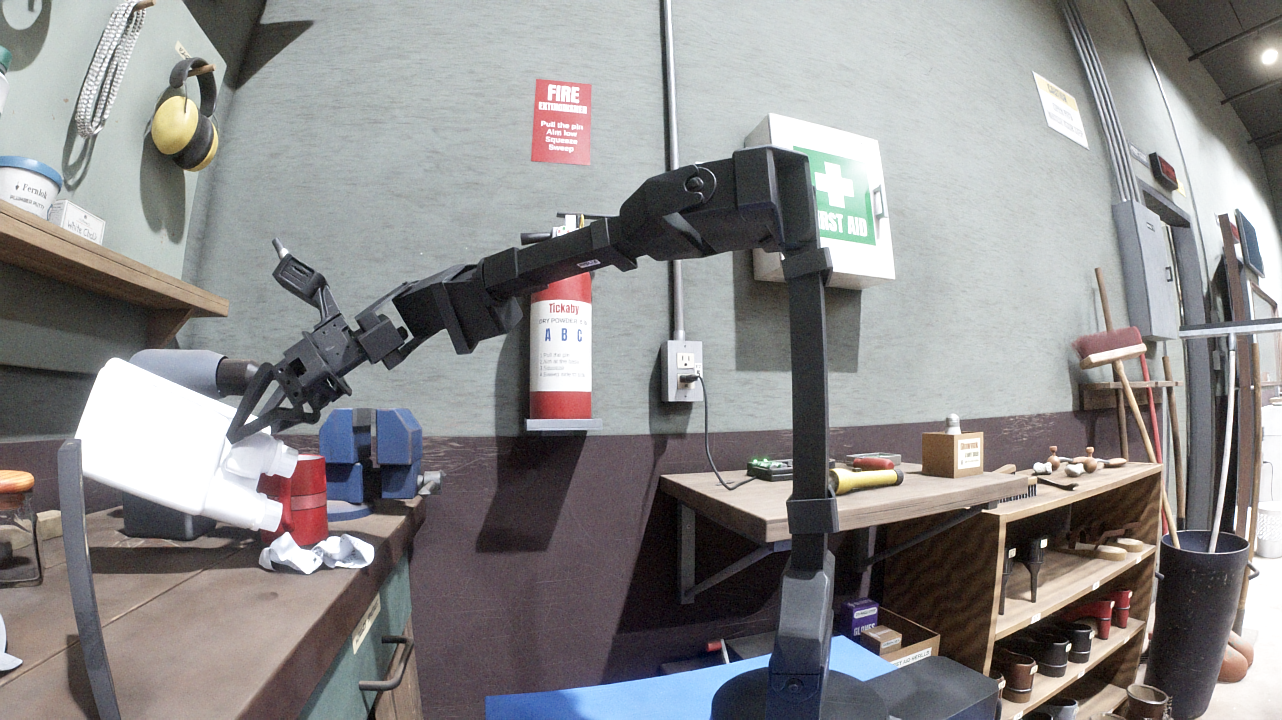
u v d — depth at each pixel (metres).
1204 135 2.343
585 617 0.911
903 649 0.787
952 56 1.330
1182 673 0.831
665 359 0.959
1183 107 2.210
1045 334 1.330
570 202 0.965
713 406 1.010
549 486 0.914
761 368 1.044
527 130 0.953
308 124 0.839
